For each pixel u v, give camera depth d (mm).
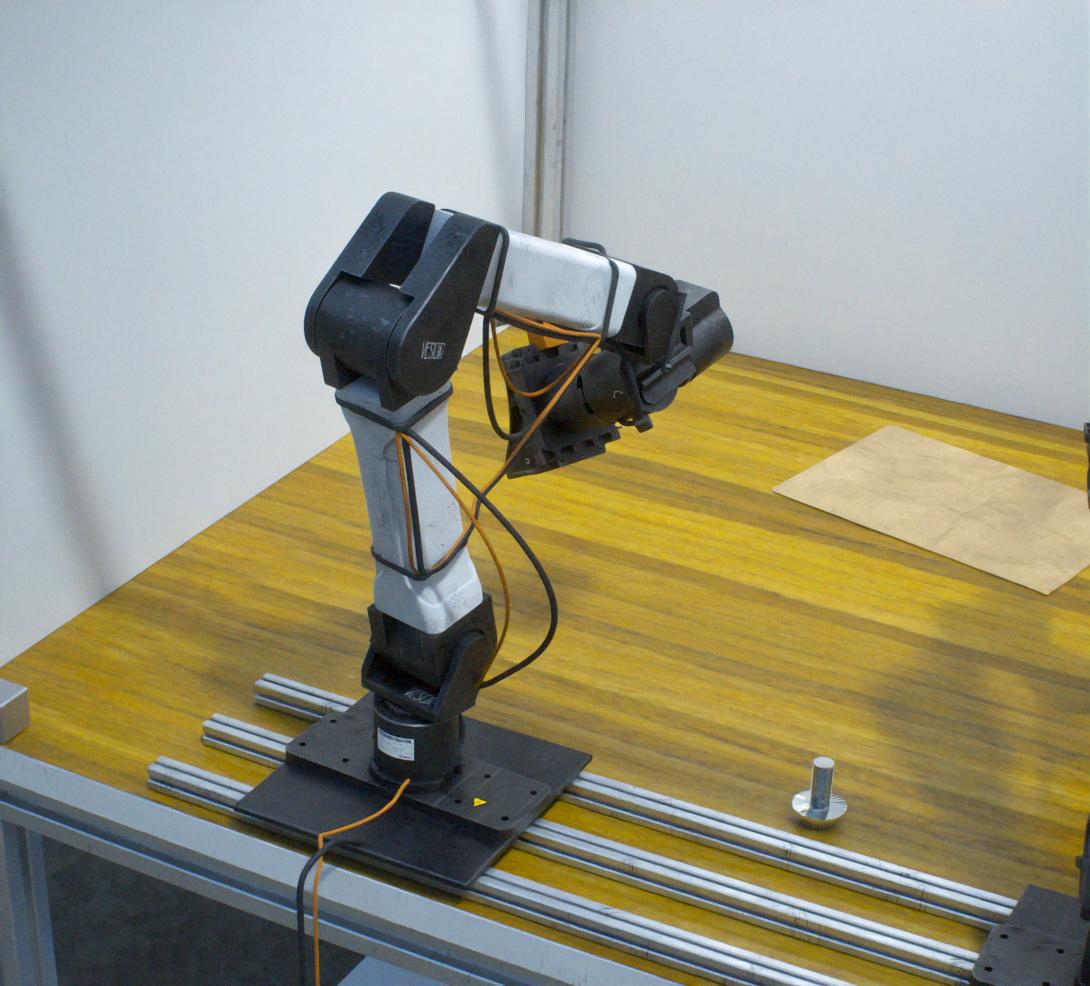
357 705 1794
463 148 2388
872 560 2098
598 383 1735
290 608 1985
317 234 2169
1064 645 1965
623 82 2468
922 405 2422
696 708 1856
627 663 1918
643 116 2473
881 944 1547
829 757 1794
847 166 2384
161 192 1926
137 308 1935
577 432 1803
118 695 1844
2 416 1803
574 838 1655
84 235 1843
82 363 1883
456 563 1613
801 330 2486
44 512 1883
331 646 1928
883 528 2154
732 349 2536
